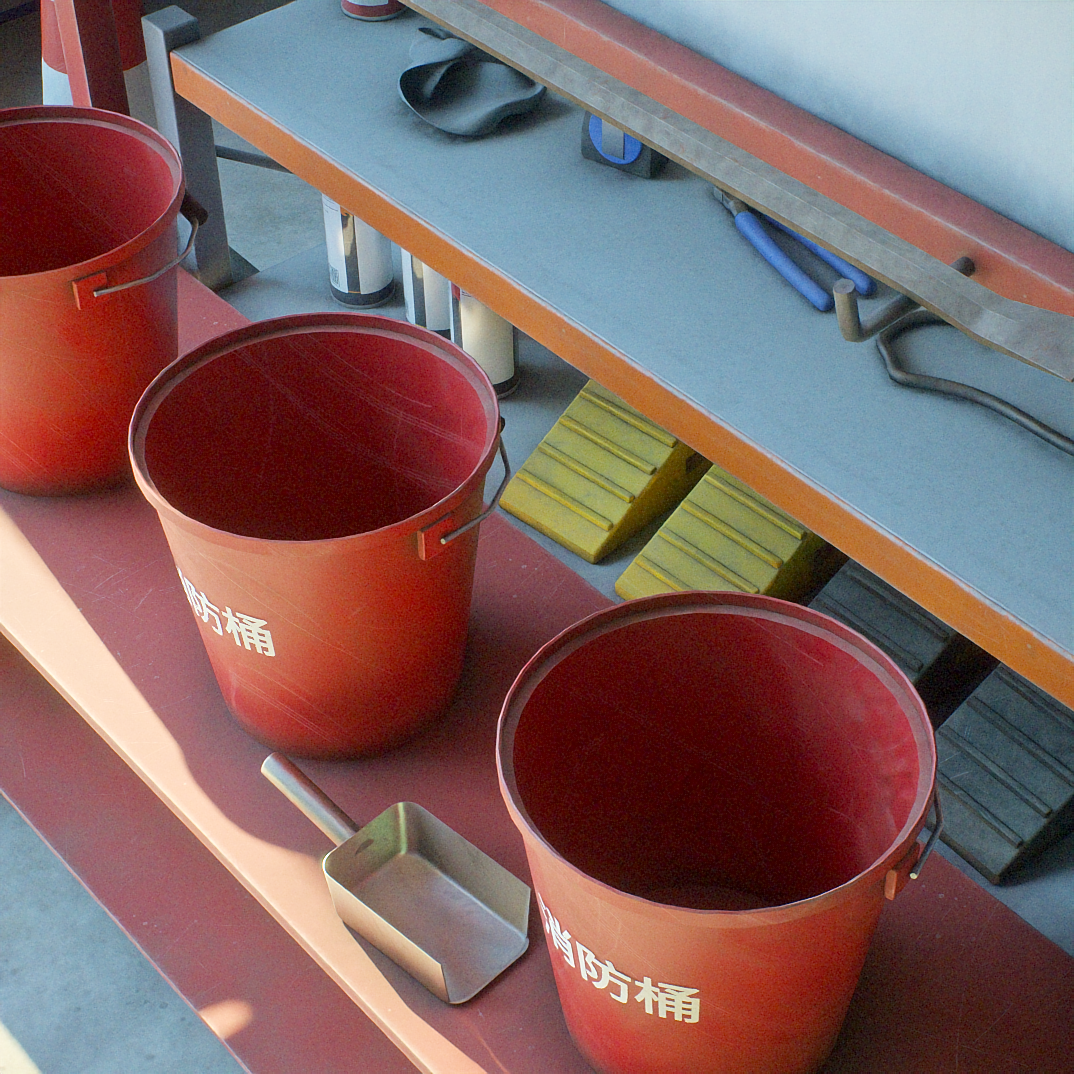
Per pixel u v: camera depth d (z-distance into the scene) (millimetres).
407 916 1540
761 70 1343
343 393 1687
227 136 3262
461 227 1767
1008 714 1647
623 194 1800
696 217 1772
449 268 1776
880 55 1255
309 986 1945
